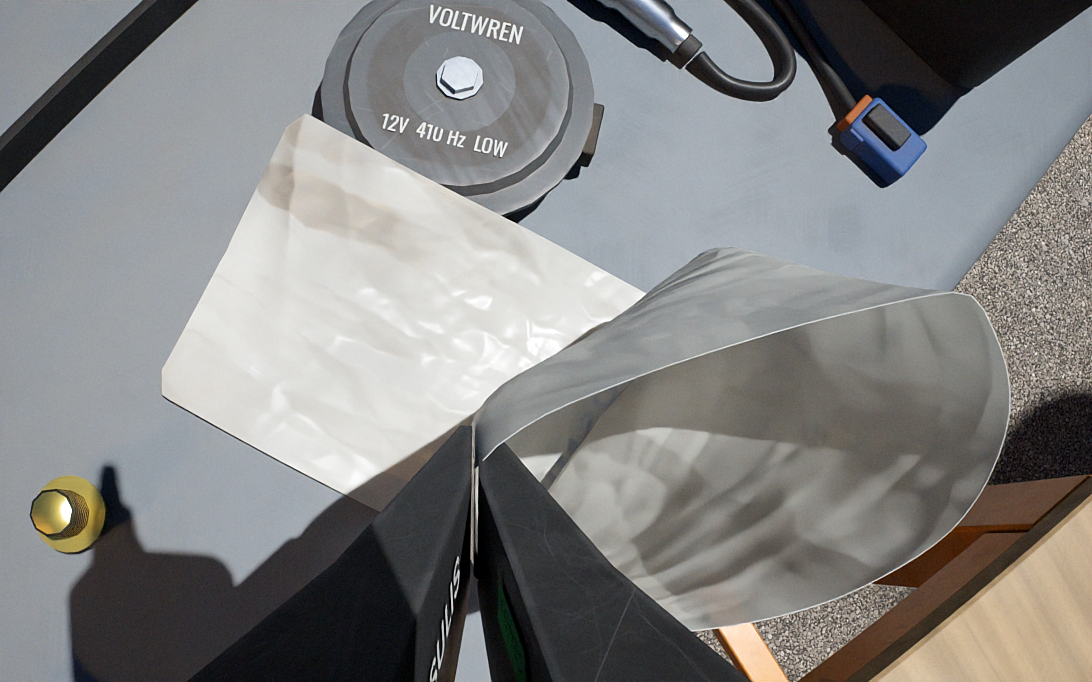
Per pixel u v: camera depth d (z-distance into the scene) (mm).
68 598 269
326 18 313
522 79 287
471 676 280
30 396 278
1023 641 299
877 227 324
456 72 280
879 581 479
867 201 325
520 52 289
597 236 310
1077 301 1163
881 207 325
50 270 286
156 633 270
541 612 83
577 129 293
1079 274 1170
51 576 269
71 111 292
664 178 317
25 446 275
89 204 291
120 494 276
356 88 281
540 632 80
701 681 74
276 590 277
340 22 313
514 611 90
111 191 293
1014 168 336
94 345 284
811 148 326
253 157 301
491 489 106
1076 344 1151
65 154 293
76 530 258
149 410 282
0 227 286
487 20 289
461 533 105
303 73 308
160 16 297
